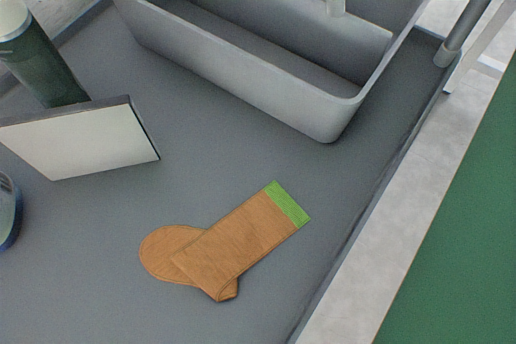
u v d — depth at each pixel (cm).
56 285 39.9
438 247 31.0
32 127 35.1
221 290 38.1
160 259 40.8
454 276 24.2
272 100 44.7
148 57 53.6
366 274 124.0
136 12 46.4
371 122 48.4
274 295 39.3
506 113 34.7
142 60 53.4
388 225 131.2
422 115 46.0
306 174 45.3
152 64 53.1
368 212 40.6
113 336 37.7
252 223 42.5
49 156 40.2
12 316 38.6
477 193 29.4
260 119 48.8
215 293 38.0
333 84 50.7
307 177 45.2
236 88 47.7
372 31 41.9
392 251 127.2
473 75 159.6
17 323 38.3
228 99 50.3
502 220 22.2
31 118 34.3
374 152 46.5
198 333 37.7
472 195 30.4
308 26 47.0
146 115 49.3
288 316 38.4
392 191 136.8
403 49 53.8
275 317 38.3
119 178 45.4
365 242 128.7
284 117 46.6
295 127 47.1
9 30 34.0
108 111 35.5
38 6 51.2
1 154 47.0
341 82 50.8
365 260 126.0
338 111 38.5
